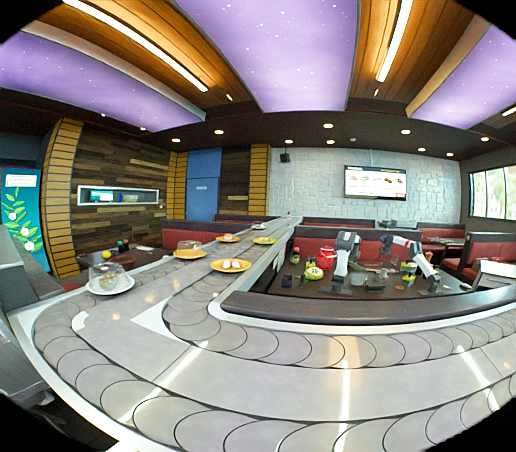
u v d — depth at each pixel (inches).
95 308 11.35
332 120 89.14
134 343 8.34
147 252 65.05
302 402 4.35
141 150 123.46
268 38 22.24
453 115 38.60
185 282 20.88
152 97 49.01
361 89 51.27
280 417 3.22
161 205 156.51
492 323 5.55
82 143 74.20
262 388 5.72
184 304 15.72
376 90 49.27
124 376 4.81
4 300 4.59
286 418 3.12
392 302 14.20
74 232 79.70
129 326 10.26
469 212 103.40
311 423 2.64
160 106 57.66
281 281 41.43
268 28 18.08
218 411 3.60
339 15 10.14
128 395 3.28
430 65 21.76
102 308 11.72
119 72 27.94
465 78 15.36
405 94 45.75
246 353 9.29
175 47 27.64
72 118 57.09
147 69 36.96
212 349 9.47
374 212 140.08
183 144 140.92
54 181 61.59
